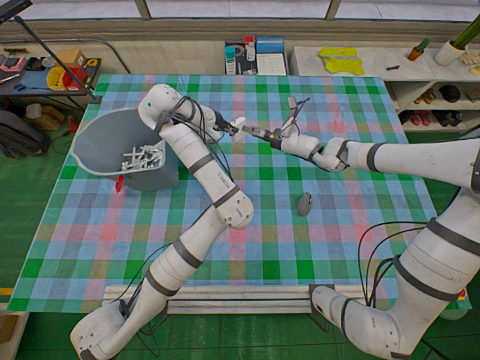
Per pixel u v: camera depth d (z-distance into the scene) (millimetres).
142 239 800
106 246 787
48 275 741
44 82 1441
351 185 909
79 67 1408
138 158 927
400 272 358
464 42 1339
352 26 1453
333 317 525
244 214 440
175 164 870
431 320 337
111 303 439
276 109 1088
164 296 410
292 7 2289
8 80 1450
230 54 1170
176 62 1680
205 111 524
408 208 866
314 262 773
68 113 2185
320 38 1501
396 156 372
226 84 1161
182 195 879
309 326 1417
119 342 376
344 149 521
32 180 1853
